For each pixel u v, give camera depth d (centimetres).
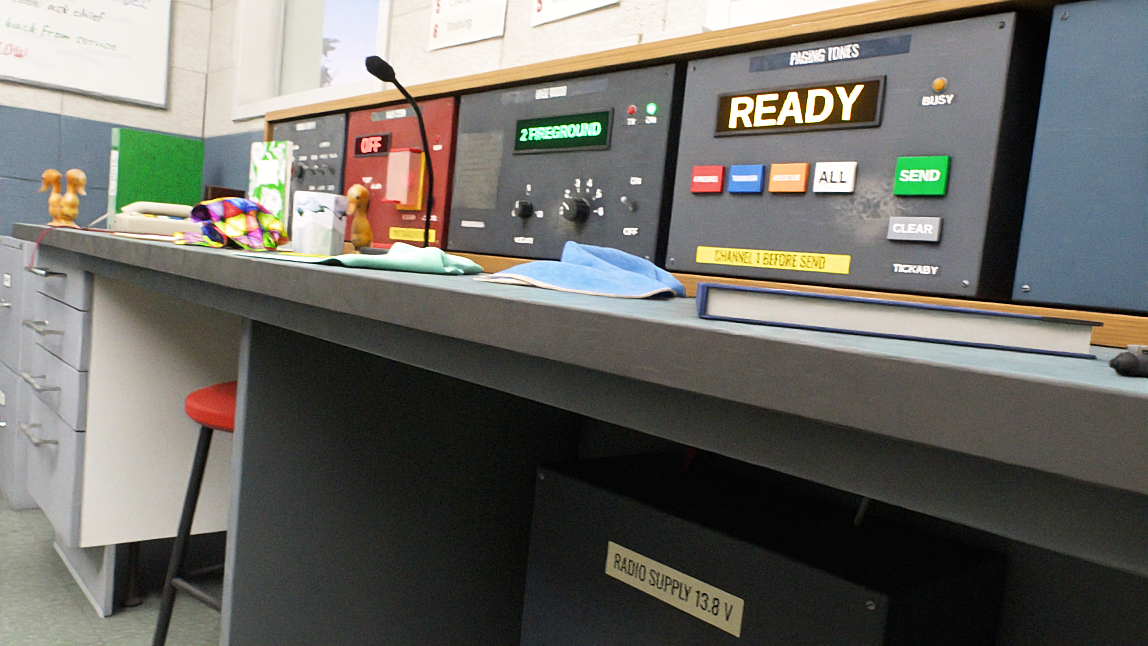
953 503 37.0
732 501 105.0
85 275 162.9
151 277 126.4
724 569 91.3
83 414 165.8
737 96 98.9
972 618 89.4
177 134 303.3
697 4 135.2
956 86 80.2
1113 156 70.4
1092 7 71.8
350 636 122.9
